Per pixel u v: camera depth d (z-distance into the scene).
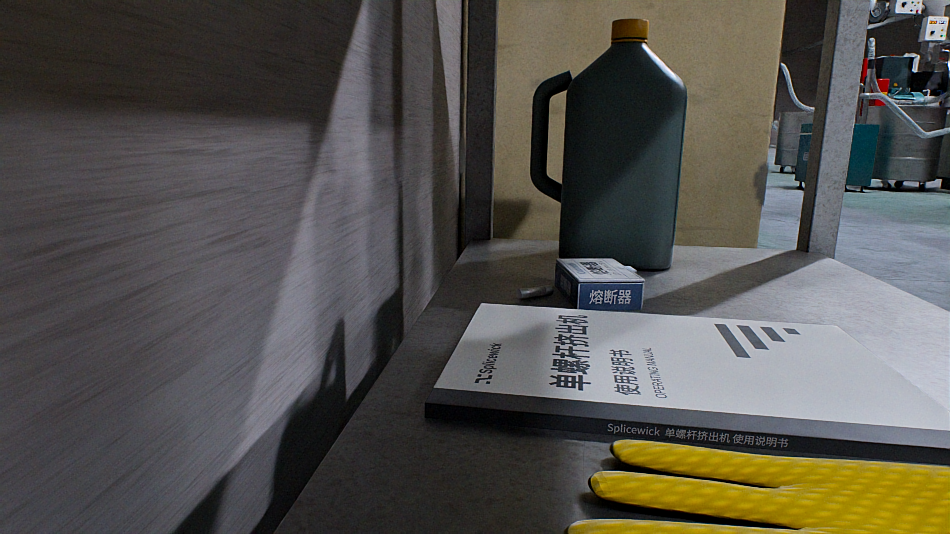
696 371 0.403
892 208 3.594
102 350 0.290
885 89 6.291
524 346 0.444
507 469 0.300
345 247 0.650
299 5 0.501
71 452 0.272
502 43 1.426
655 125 0.693
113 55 0.288
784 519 0.252
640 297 0.569
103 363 0.291
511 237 1.522
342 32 0.610
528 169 1.482
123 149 0.298
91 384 0.283
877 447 0.313
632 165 0.707
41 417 0.254
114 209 0.294
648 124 0.694
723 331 0.486
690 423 0.331
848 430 0.325
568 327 0.489
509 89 1.447
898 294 0.648
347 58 0.629
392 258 0.861
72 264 0.268
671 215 0.718
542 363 0.413
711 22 1.366
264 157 0.451
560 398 0.359
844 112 0.826
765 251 0.874
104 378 0.292
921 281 1.765
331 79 0.585
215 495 0.401
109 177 0.289
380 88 0.759
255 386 0.453
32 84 0.242
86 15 0.269
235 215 0.412
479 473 0.296
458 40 1.398
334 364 0.631
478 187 0.904
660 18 1.376
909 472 0.280
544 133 0.783
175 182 0.343
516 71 1.436
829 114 0.828
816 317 0.560
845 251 2.206
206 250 0.378
